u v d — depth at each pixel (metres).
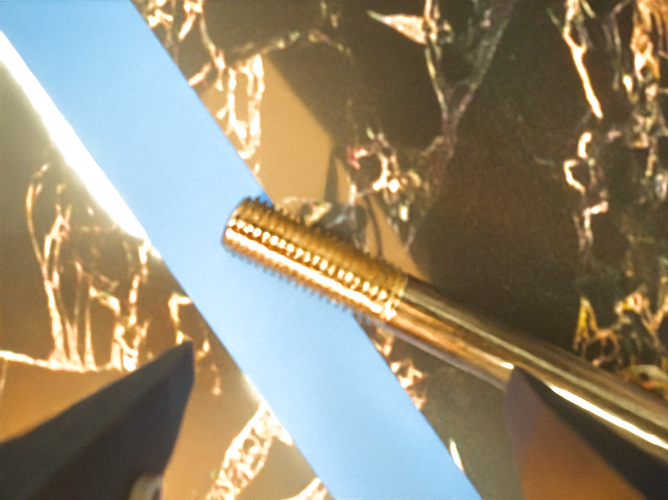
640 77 0.159
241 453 0.161
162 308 0.159
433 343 0.140
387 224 0.159
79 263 0.158
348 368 0.160
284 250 0.141
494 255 0.160
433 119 0.158
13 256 0.158
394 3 0.157
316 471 0.161
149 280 0.159
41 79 0.156
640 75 0.159
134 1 0.156
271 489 0.161
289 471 0.161
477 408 0.161
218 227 0.158
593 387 0.136
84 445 0.068
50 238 0.158
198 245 0.158
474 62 0.158
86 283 0.158
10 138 0.157
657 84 0.159
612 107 0.159
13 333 0.158
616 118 0.159
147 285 0.159
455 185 0.159
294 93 0.157
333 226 0.159
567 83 0.159
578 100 0.159
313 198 0.159
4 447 0.066
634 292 0.161
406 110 0.158
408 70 0.158
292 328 0.159
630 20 0.158
